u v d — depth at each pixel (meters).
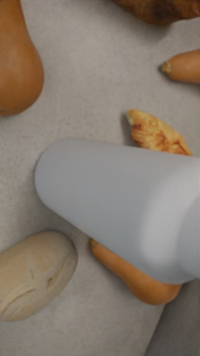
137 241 0.148
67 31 0.267
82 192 0.196
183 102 0.359
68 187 0.214
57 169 0.235
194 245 0.131
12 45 0.185
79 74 0.282
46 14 0.253
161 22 0.290
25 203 0.278
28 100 0.207
